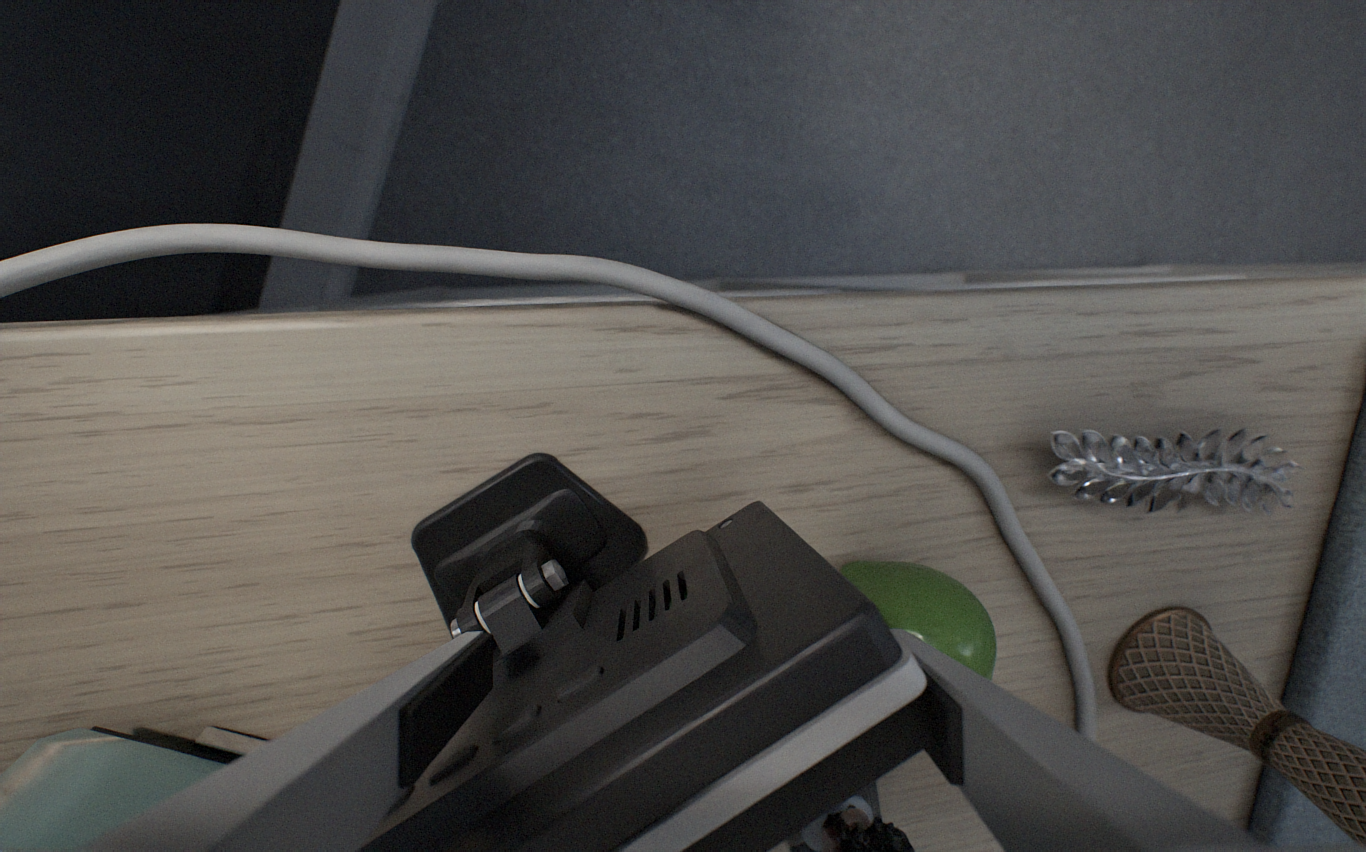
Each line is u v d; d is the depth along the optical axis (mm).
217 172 576
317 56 634
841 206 1029
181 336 137
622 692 88
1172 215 1162
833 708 79
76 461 139
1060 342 184
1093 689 215
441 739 88
